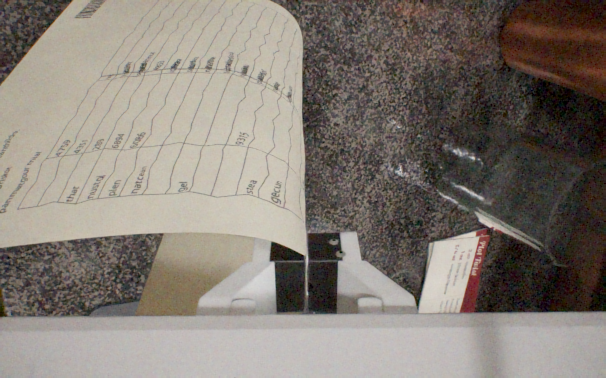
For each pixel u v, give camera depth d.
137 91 0.212
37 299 0.382
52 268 0.378
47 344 0.103
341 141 0.448
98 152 0.184
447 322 0.108
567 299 0.660
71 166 0.181
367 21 0.417
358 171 0.467
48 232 0.160
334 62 0.418
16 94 0.232
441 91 0.476
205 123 0.187
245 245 0.230
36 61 0.254
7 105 0.226
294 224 0.153
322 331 0.106
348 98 0.435
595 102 0.575
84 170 0.178
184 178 0.165
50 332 0.106
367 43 0.425
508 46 0.474
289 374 0.096
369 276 0.136
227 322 0.109
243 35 0.259
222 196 0.157
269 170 0.168
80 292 0.394
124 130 0.191
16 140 0.204
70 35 0.271
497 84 0.502
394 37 0.434
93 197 0.166
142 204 0.159
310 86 0.416
